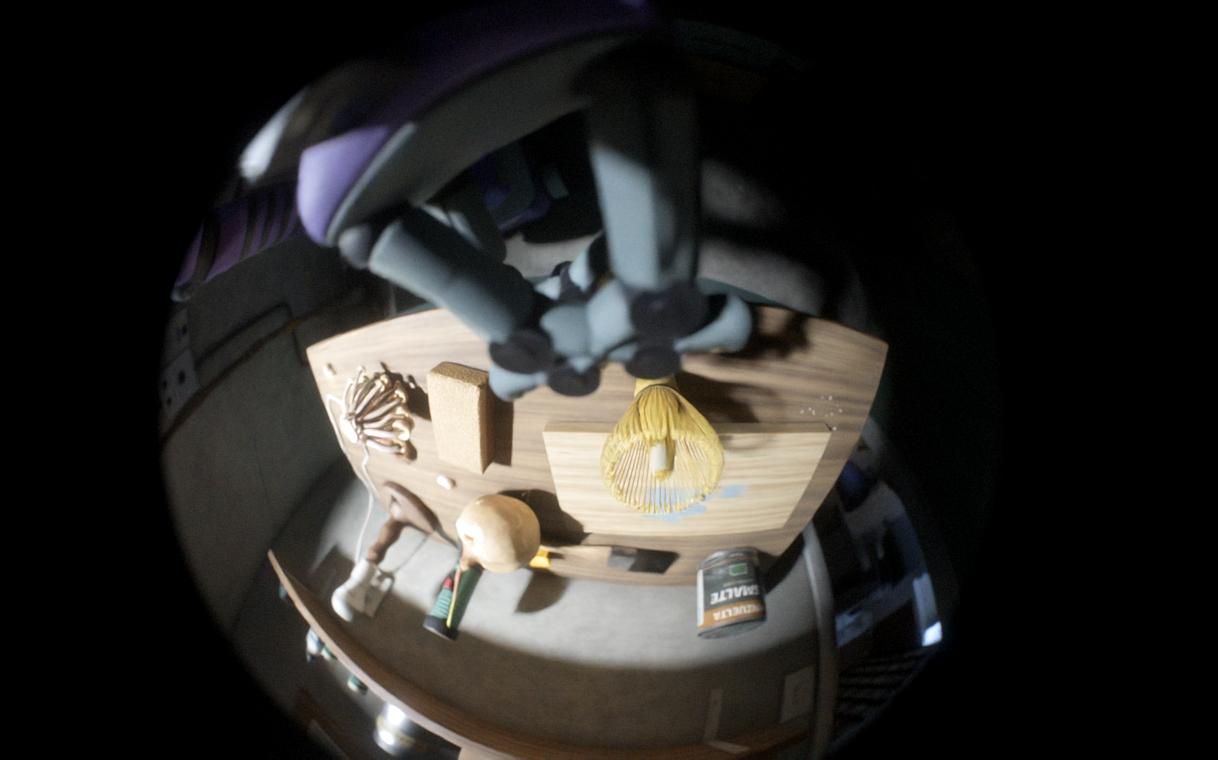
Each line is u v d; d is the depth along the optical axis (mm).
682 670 258
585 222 832
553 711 208
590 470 249
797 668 168
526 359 66
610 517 283
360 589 250
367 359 258
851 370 157
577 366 70
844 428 187
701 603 283
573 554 354
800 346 165
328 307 521
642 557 327
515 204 625
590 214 812
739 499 237
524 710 205
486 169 344
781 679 166
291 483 484
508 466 296
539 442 267
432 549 484
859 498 965
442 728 88
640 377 73
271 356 390
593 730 172
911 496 370
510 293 55
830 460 210
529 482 303
